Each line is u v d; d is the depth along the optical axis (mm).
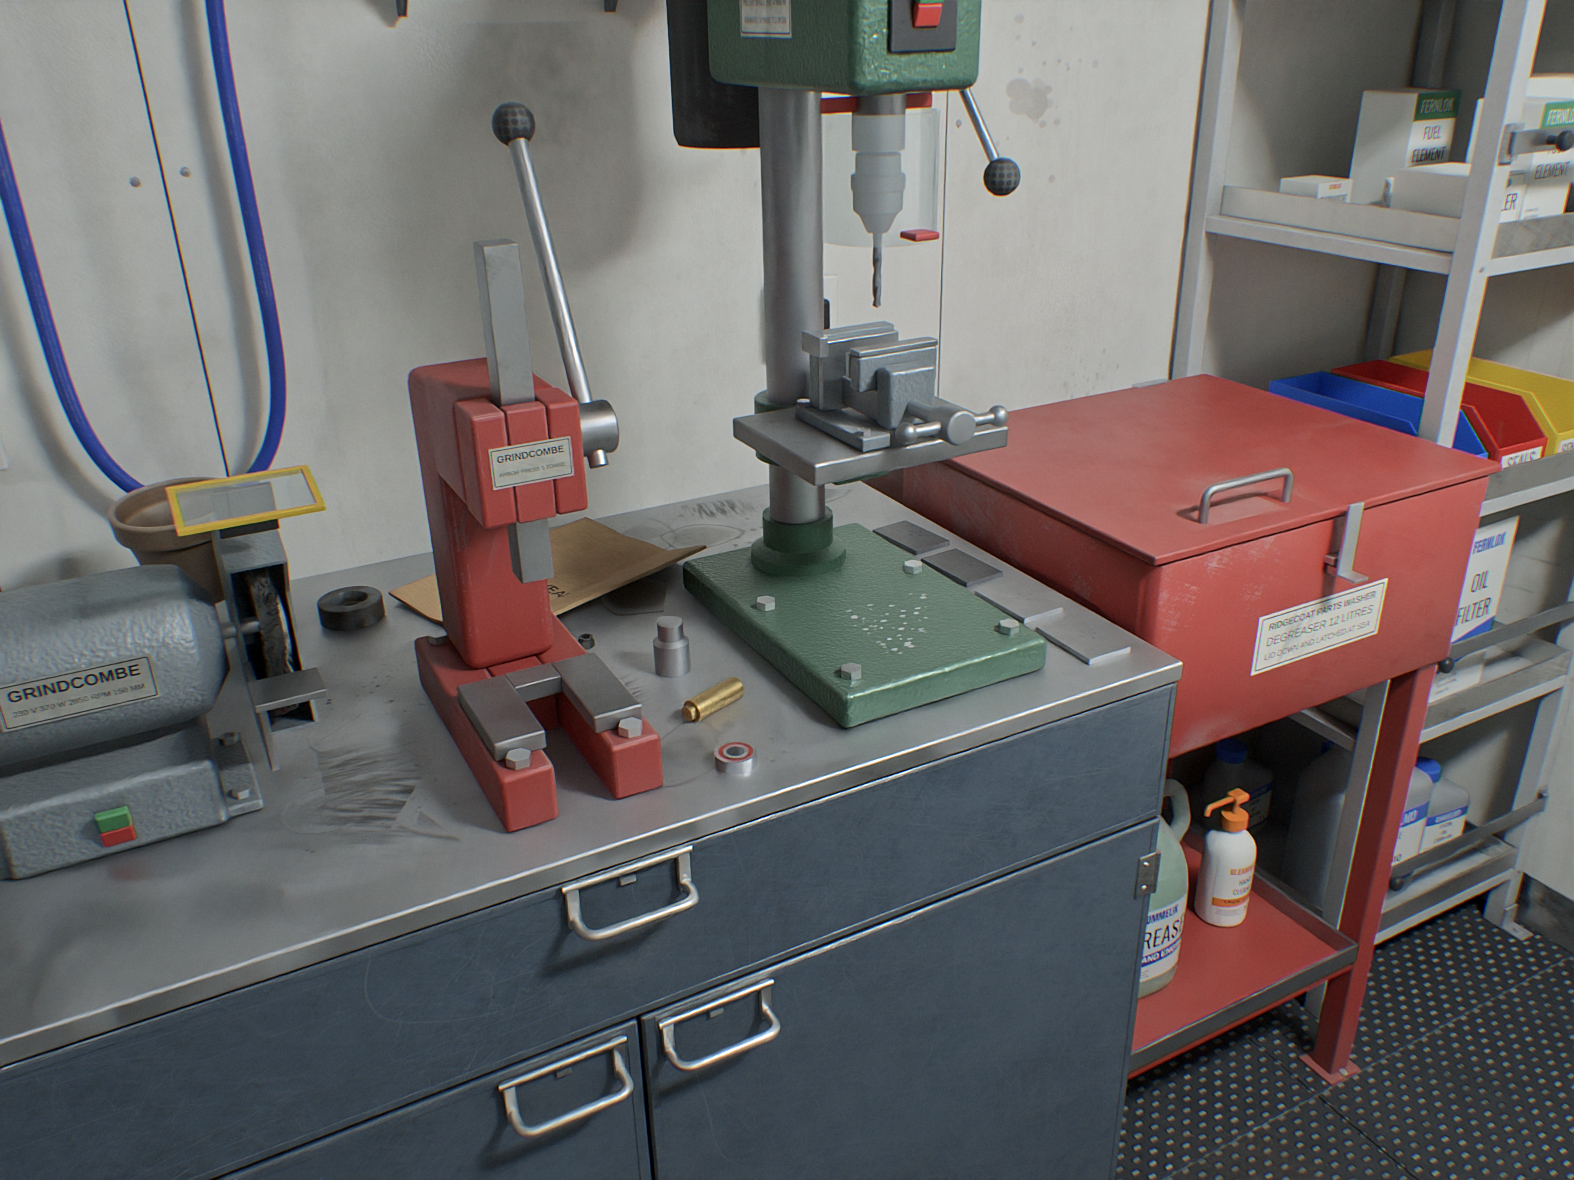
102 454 1254
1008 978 1269
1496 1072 1887
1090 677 1192
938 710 1141
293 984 881
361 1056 930
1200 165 1827
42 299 1181
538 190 1010
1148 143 1795
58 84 1167
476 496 933
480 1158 1021
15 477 1267
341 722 1142
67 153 1190
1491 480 1682
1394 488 1421
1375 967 2095
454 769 1068
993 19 1606
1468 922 2192
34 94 1161
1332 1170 1736
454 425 949
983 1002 1263
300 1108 921
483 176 1377
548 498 949
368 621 1316
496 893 932
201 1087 876
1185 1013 1705
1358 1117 1817
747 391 1631
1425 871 2124
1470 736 2204
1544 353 1944
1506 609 2092
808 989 1134
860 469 1096
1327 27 1876
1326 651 1463
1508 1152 1757
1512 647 2036
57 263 1218
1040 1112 1383
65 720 920
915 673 1132
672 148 1466
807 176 1180
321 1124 935
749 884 1053
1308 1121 1812
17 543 1290
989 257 1736
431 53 1308
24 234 1156
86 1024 817
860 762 1066
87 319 1247
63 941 878
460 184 1369
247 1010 871
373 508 1452
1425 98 1745
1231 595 1343
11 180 1137
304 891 923
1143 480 1460
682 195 1493
